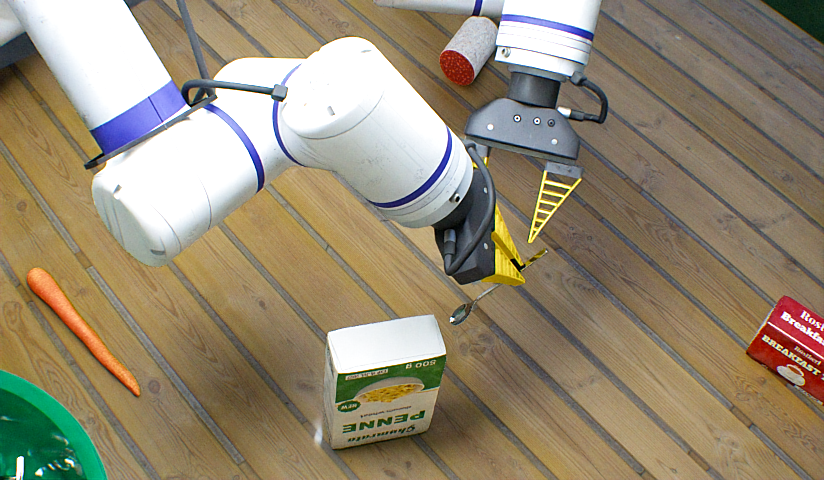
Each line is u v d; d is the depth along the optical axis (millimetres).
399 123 789
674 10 1692
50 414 978
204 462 1093
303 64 819
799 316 1194
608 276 1307
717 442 1160
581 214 1371
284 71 850
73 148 1371
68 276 1234
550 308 1266
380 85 769
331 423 1069
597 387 1197
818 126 1537
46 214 1293
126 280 1238
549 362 1215
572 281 1296
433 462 1117
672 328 1261
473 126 1000
